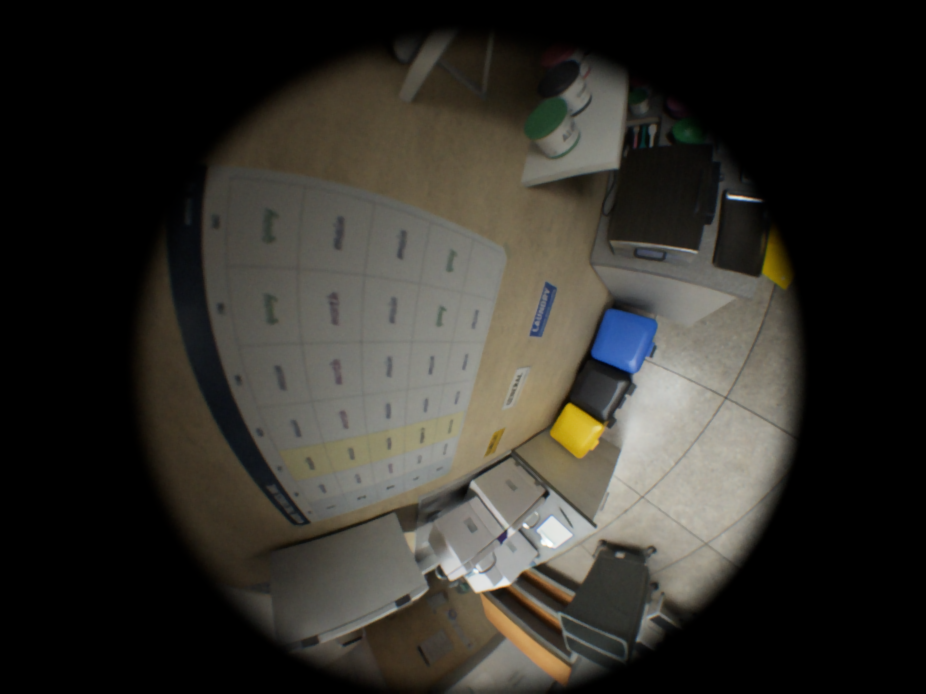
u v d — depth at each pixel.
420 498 0.640
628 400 1.134
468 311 0.399
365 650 0.807
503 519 0.638
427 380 0.417
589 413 0.978
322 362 0.260
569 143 0.192
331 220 0.182
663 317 0.903
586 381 0.944
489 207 0.307
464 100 0.167
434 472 0.626
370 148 0.158
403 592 0.338
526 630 0.883
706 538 0.535
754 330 0.454
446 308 0.362
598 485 0.833
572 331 0.816
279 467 0.266
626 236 0.403
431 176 0.223
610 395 0.837
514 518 0.645
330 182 0.156
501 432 0.807
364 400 0.339
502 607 1.182
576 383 1.009
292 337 0.216
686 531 0.664
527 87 0.184
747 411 0.494
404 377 0.375
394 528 0.517
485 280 0.387
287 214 0.146
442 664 0.928
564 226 0.459
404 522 0.699
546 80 0.135
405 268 0.278
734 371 0.566
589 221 0.527
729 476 0.528
